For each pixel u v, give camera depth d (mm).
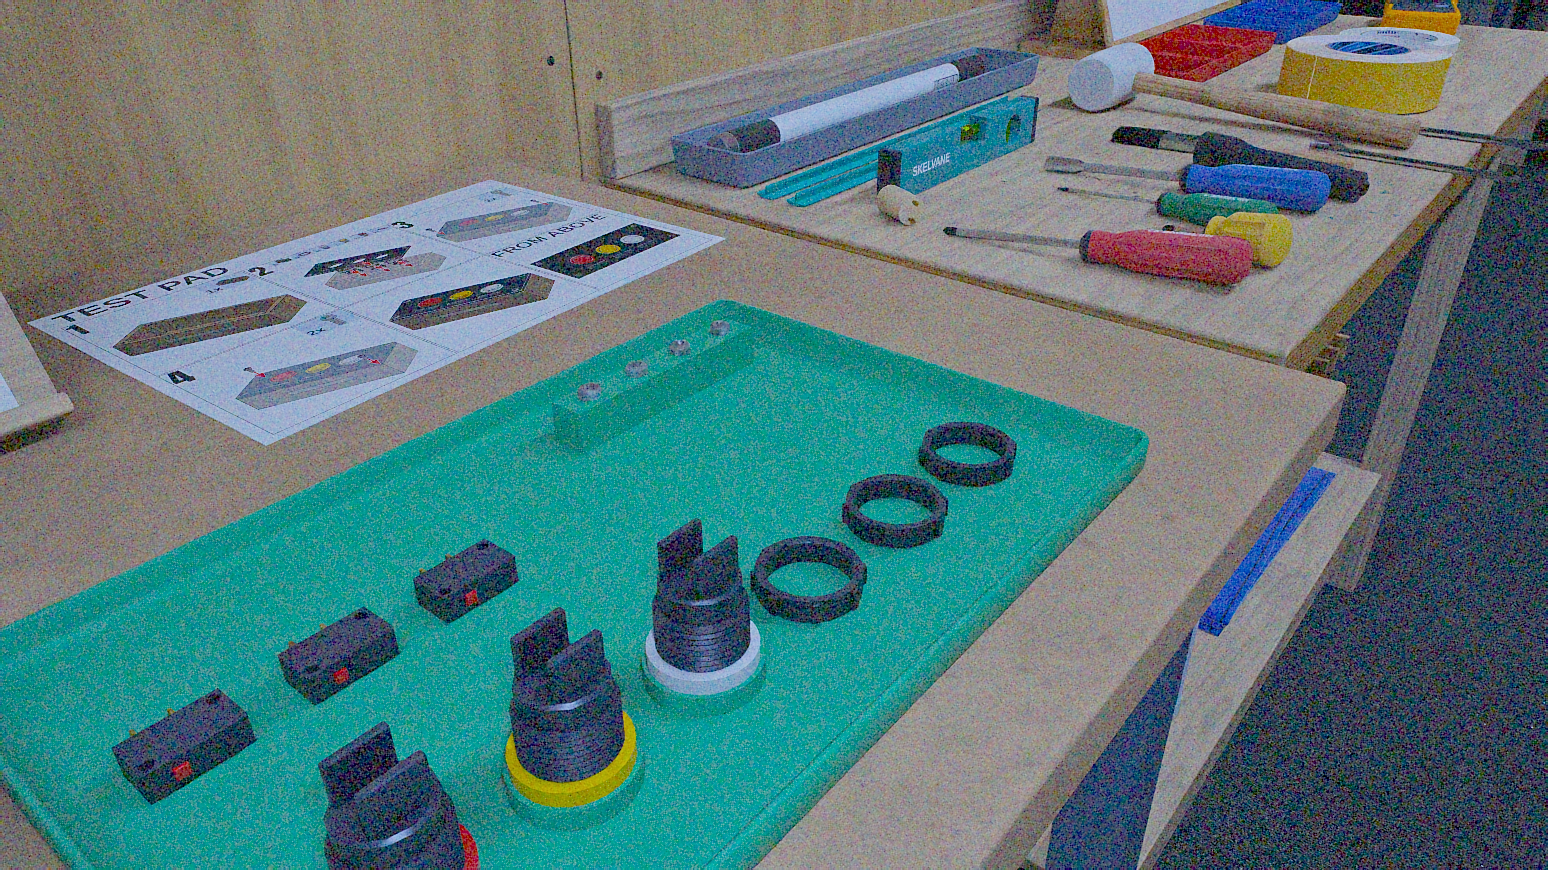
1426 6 1383
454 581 338
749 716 302
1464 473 2101
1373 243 746
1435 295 1530
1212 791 1427
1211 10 1485
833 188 858
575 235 654
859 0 1095
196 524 391
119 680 317
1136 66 1070
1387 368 2495
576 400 427
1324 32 1438
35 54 567
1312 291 674
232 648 328
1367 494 1625
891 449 427
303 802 277
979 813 276
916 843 268
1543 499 2021
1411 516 1976
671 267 609
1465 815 1392
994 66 1214
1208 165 889
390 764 238
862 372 485
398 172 752
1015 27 1324
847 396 466
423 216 687
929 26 1176
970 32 1246
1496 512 1985
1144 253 687
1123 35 1291
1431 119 1037
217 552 361
